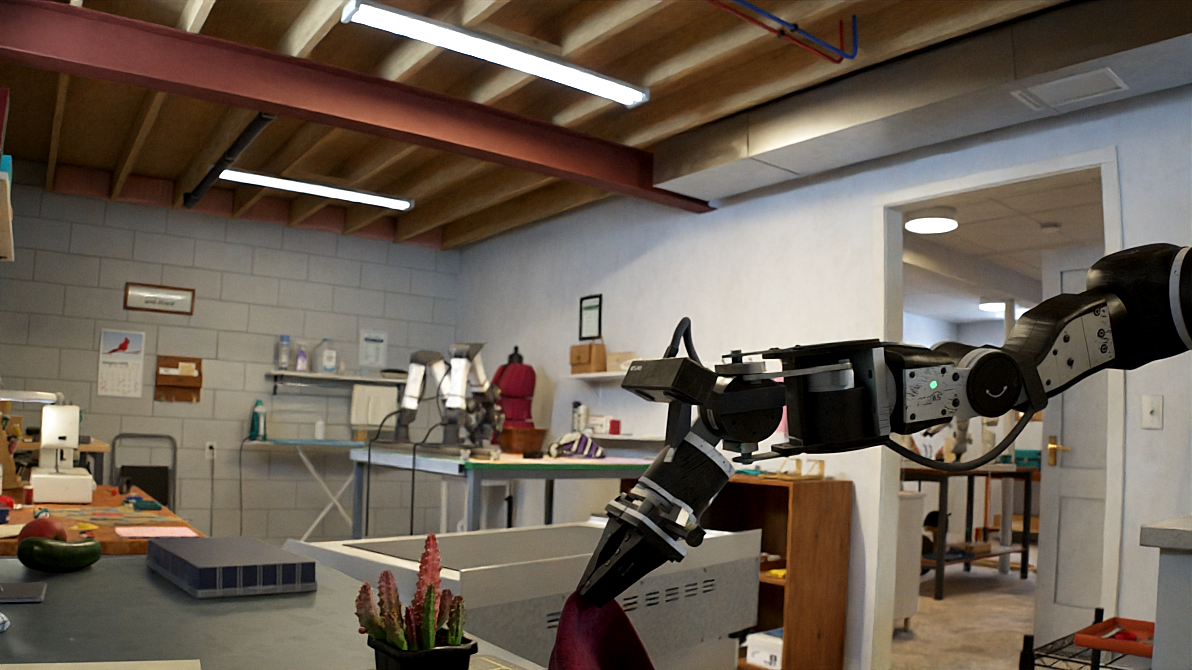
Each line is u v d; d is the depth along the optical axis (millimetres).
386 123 3270
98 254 4977
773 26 2699
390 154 4245
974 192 3164
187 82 2738
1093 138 2737
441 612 668
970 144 3146
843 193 3652
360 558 1614
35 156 4620
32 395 2042
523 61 2930
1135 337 716
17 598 866
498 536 2141
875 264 3483
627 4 2683
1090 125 2746
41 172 4755
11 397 2013
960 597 5290
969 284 5901
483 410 3556
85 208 4924
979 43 2584
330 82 3126
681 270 4494
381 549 1813
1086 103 2589
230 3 2892
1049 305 734
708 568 2035
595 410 5035
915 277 6758
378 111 3249
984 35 2569
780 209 3950
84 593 954
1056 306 723
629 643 662
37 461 3792
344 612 983
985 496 8318
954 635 4218
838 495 3456
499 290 6044
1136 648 1717
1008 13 2423
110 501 2411
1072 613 3757
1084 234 4999
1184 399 2460
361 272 6097
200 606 949
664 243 4618
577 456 3798
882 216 3463
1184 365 2466
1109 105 2688
